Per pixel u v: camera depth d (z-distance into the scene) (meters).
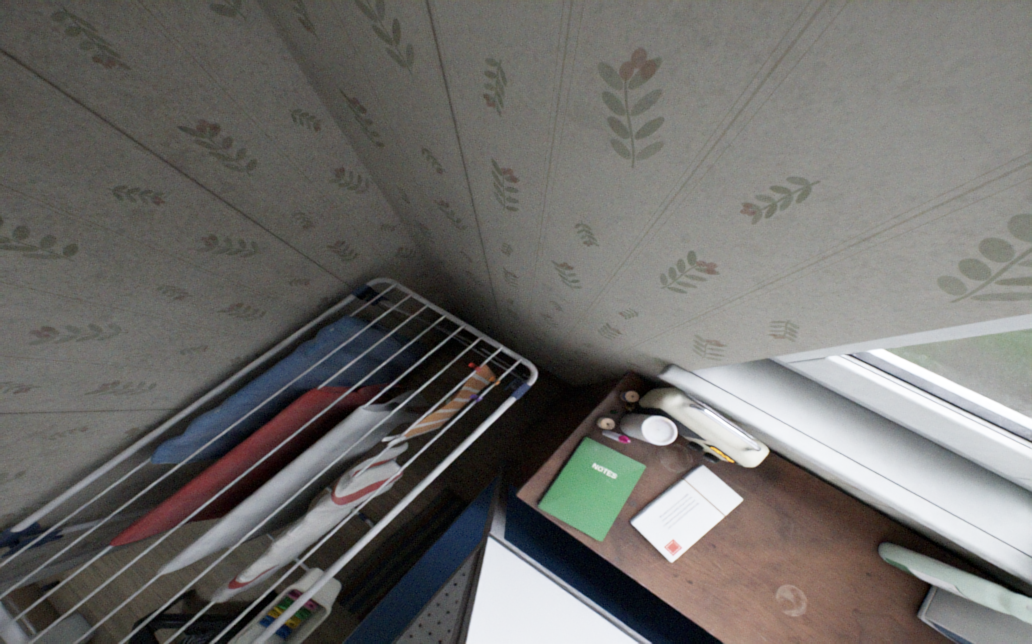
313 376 0.702
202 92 0.323
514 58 0.208
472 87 0.249
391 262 0.762
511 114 0.250
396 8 0.224
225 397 0.695
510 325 1.007
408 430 0.569
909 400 0.393
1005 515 0.434
